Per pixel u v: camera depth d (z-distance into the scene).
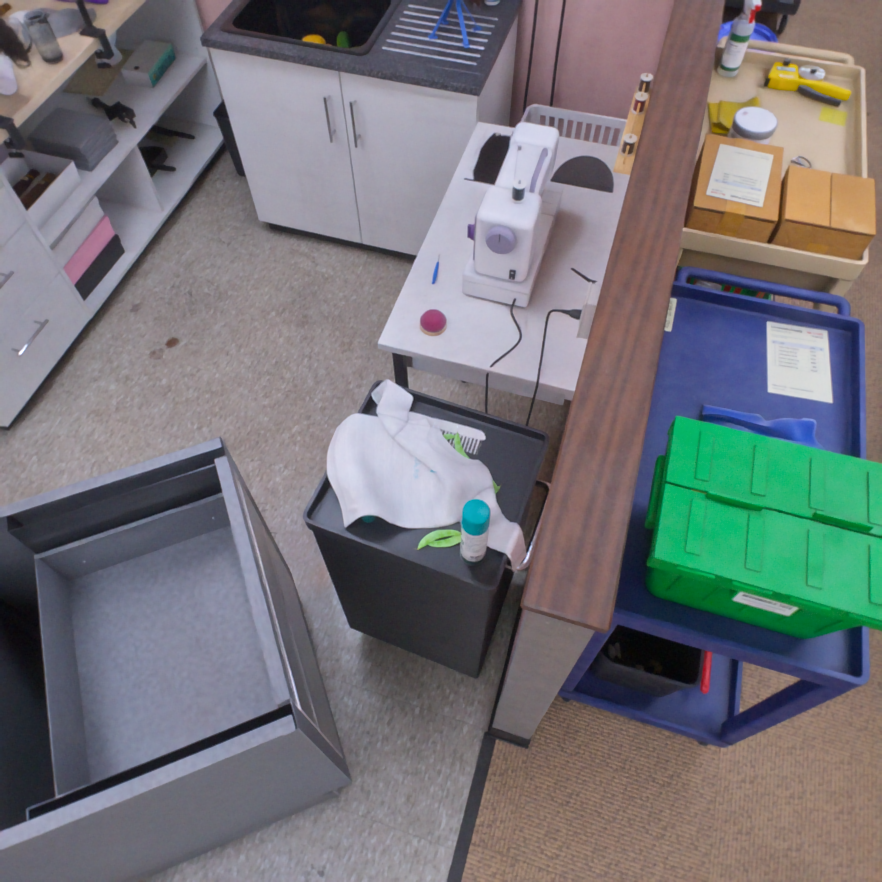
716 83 2.253
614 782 1.911
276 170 2.752
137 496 1.436
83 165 2.625
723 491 1.189
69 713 1.357
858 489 1.189
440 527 1.431
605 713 2.006
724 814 1.867
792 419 1.537
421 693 2.040
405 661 2.090
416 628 1.779
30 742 1.549
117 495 1.488
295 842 1.843
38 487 2.420
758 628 1.325
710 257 1.941
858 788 1.896
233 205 3.192
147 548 1.582
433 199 2.627
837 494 1.184
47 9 2.384
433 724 1.995
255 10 2.514
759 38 3.439
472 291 1.831
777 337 1.704
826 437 1.550
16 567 1.560
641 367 1.236
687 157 1.543
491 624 1.768
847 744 1.956
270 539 1.795
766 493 1.187
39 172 2.632
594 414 1.184
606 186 2.086
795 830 1.845
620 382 1.219
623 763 1.936
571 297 1.851
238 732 1.213
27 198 2.524
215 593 1.546
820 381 1.632
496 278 1.779
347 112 2.434
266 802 1.577
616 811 1.874
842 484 1.194
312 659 1.843
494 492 1.454
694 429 1.257
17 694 1.563
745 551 1.131
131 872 1.645
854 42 3.841
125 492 1.490
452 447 1.512
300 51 2.306
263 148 2.683
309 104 2.456
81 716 1.405
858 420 1.535
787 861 1.808
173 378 2.668
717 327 1.724
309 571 2.245
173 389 2.640
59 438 2.526
